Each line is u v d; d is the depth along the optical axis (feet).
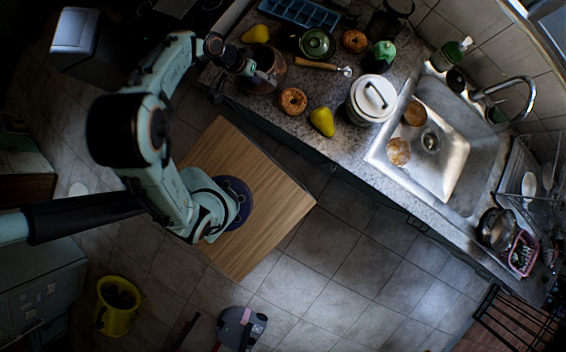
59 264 4.097
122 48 4.033
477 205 2.317
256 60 2.244
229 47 1.257
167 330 5.327
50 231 0.585
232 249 2.403
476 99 2.179
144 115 0.534
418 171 2.930
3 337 1.555
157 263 5.266
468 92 2.264
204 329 5.290
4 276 2.233
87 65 3.380
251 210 2.325
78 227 0.756
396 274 5.132
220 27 2.251
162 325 5.326
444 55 1.978
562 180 1.216
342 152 2.353
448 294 5.113
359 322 5.186
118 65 3.996
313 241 5.155
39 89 5.265
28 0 3.750
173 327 5.321
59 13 5.173
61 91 5.232
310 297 5.193
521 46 1.269
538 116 1.736
